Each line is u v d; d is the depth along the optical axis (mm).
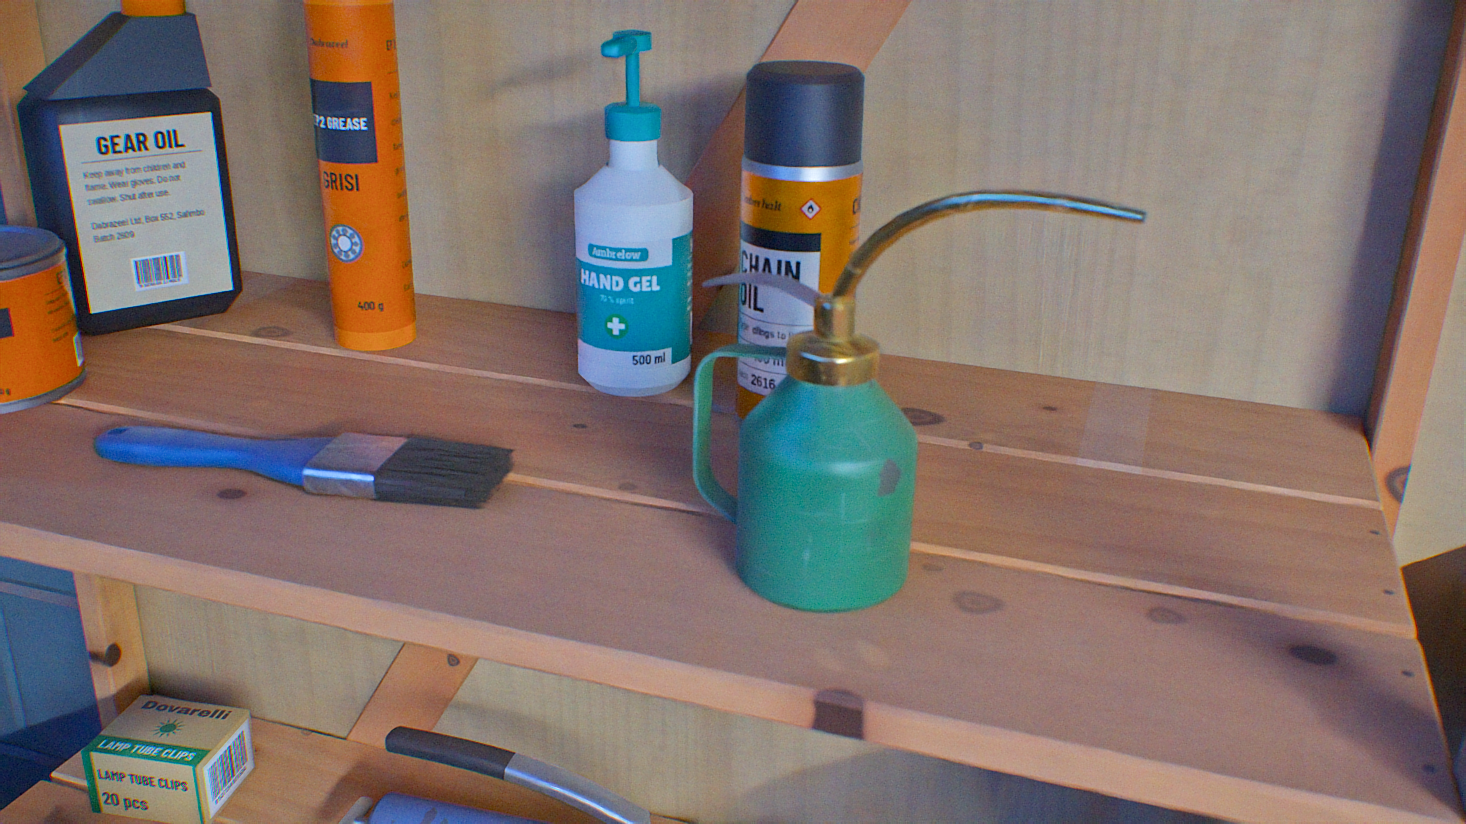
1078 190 818
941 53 815
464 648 570
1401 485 769
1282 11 748
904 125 838
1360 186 767
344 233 842
